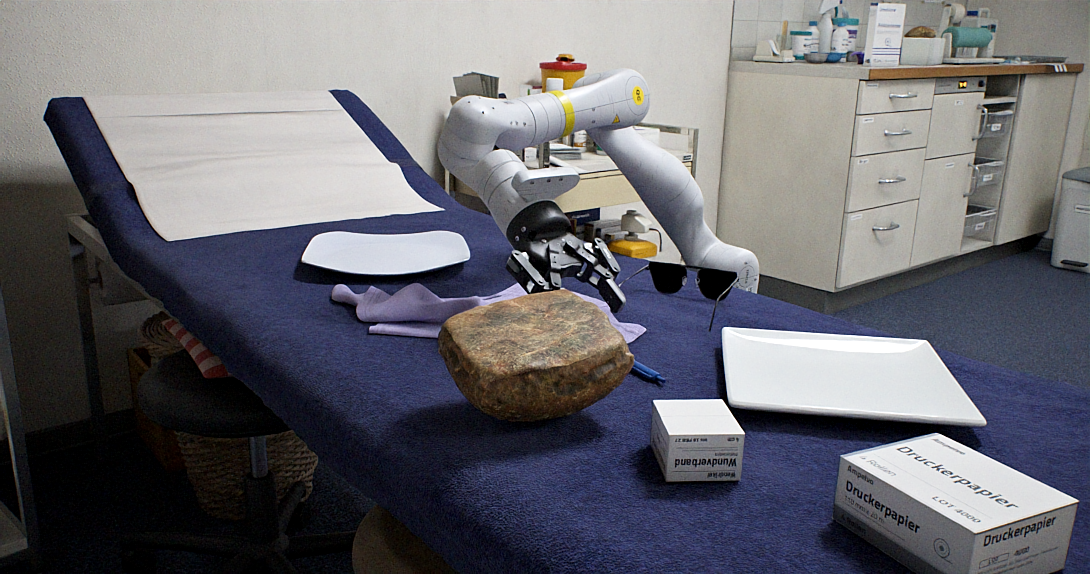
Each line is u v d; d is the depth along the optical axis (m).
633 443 0.845
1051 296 3.745
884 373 1.021
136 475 2.118
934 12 4.433
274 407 1.090
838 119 3.227
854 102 3.170
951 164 3.687
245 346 1.140
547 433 0.868
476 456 0.819
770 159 3.467
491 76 2.583
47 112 1.886
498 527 0.734
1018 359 3.009
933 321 3.386
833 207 3.303
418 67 2.645
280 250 1.518
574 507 0.736
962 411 0.895
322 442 0.988
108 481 2.087
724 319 1.222
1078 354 3.069
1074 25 4.280
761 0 3.565
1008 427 0.907
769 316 1.241
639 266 1.472
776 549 0.685
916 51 3.471
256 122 2.032
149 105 1.967
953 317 3.439
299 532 1.898
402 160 2.075
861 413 0.875
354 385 0.977
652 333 1.155
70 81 2.066
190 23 2.206
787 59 3.403
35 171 2.062
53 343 2.171
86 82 2.087
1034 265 4.244
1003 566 0.630
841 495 0.715
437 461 0.825
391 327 1.140
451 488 0.790
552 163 2.442
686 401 0.829
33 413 2.178
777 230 3.500
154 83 2.184
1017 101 3.989
